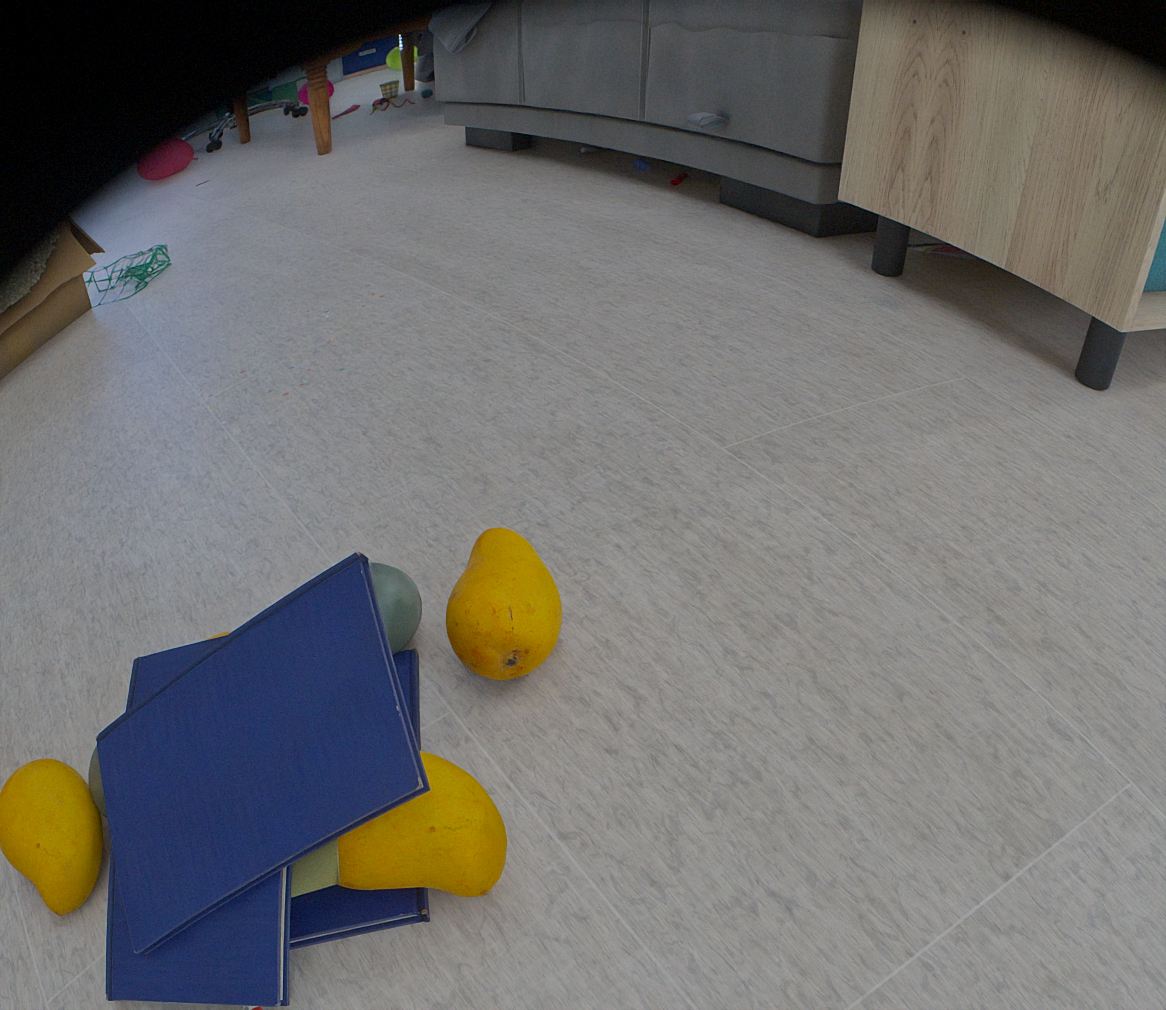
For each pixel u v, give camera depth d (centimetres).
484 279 81.7
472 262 84.7
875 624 57.5
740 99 73.4
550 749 52.0
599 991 46.2
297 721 39.9
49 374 81.7
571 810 50.4
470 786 43.8
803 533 61.1
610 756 52.0
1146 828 52.4
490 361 71.7
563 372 70.6
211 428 68.4
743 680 54.8
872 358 74.4
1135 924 49.6
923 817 51.4
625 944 47.3
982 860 50.5
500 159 112.3
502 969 46.4
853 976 47.3
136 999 43.1
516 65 88.9
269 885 41.5
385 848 42.2
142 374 76.5
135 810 41.5
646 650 55.5
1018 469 67.4
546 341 73.5
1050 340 81.3
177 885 41.2
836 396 70.3
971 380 74.1
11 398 80.0
